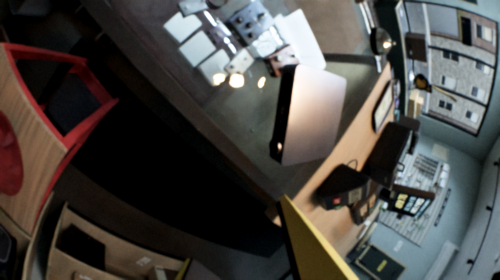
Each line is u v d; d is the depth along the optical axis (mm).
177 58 816
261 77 857
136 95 894
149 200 1141
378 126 511
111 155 905
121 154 943
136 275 1150
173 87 184
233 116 751
